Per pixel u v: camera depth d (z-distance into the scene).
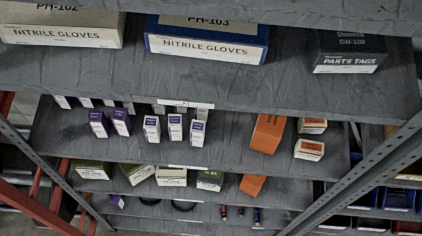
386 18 0.540
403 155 0.957
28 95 1.893
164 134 1.192
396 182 1.157
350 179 1.137
